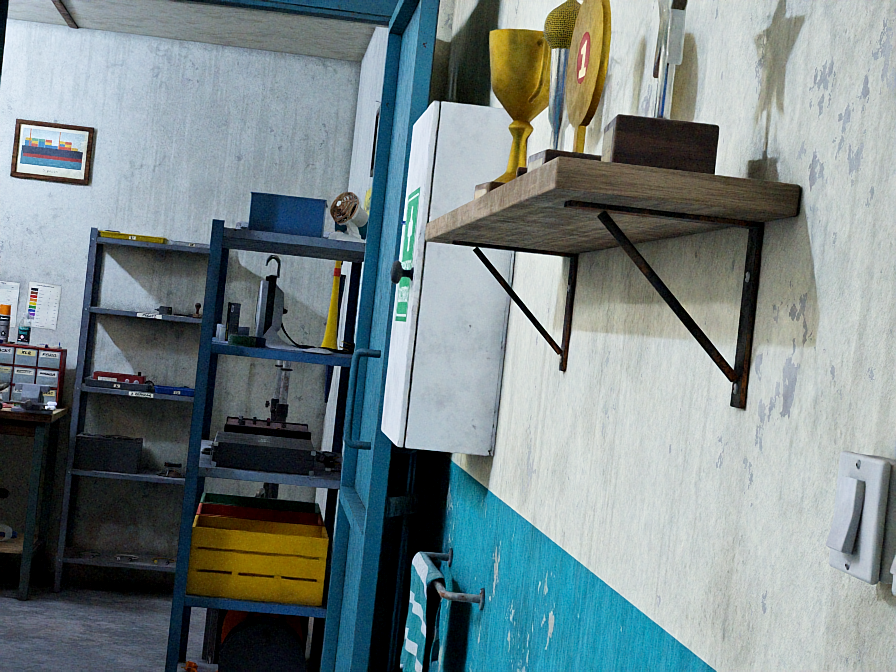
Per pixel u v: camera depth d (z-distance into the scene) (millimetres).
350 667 2841
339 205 5032
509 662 2113
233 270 8015
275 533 5234
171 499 8000
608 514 1637
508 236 1734
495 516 2355
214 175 7998
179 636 4890
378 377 3302
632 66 1748
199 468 4892
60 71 7912
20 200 7901
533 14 2503
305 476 4937
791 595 1078
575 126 1534
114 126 7943
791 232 1158
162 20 7464
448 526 2867
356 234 5080
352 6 3716
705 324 1355
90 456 7681
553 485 1942
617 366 1667
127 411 7971
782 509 1114
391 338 2710
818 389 1069
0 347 7684
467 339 2420
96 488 7960
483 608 2376
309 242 4917
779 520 1118
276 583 4954
